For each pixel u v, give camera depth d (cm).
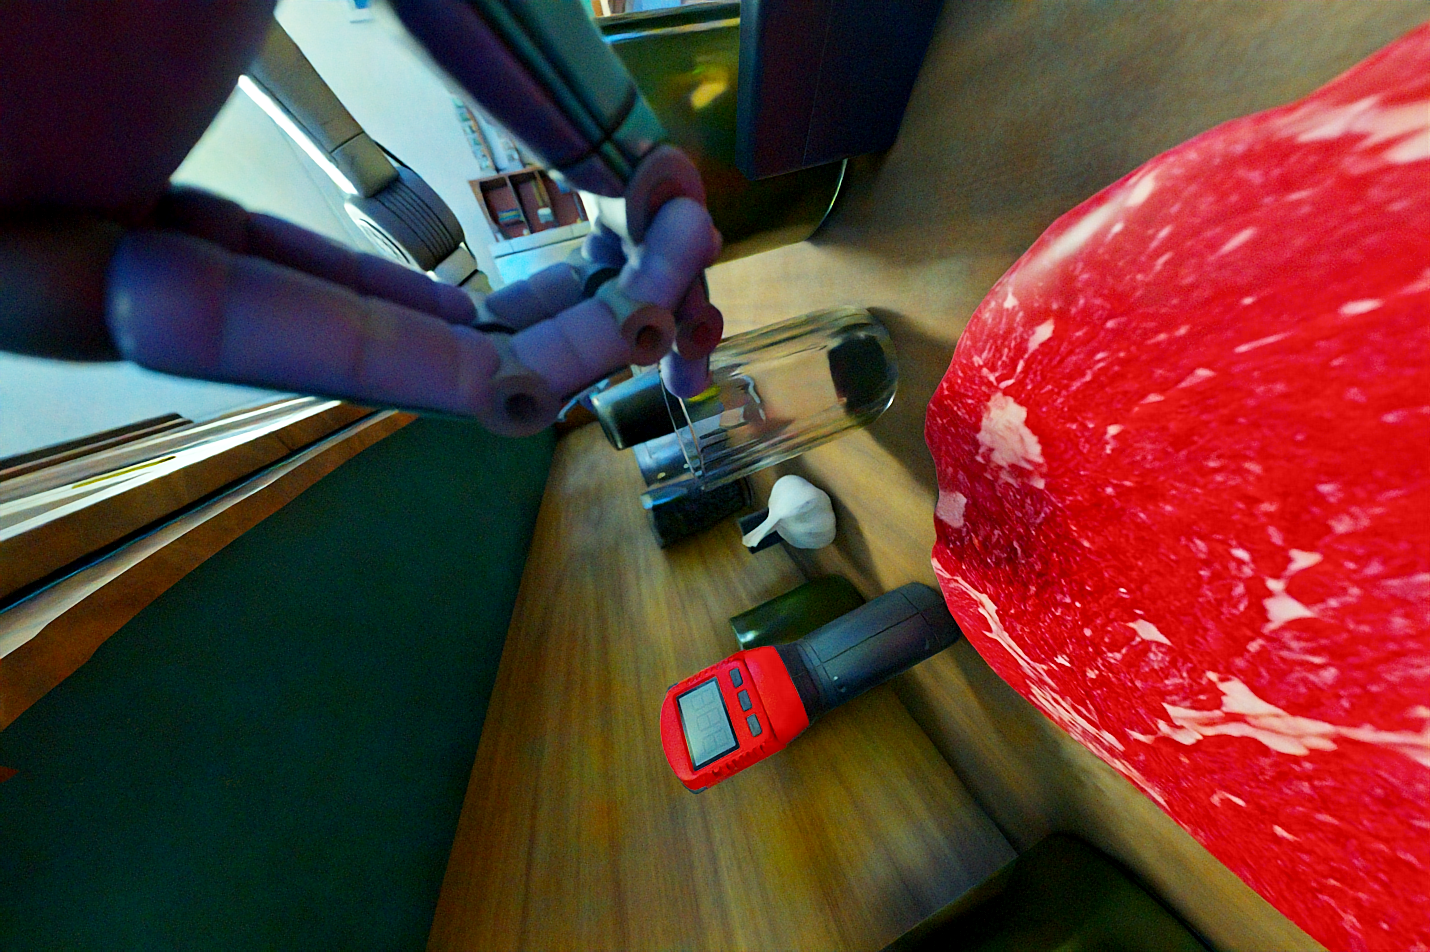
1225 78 5.7
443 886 23.4
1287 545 5.7
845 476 22.1
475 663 34.1
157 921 13.0
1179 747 8.4
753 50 8.3
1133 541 7.7
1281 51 5.2
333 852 18.6
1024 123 8.2
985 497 11.0
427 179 331.9
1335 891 6.8
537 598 45.0
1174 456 6.6
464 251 43.4
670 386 7.8
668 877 21.3
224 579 18.3
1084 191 7.7
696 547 46.1
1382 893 6.2
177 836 14.1
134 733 14.0
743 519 33.4
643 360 5.5
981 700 17.3
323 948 16.9
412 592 29.9
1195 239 5.5
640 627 37.4
